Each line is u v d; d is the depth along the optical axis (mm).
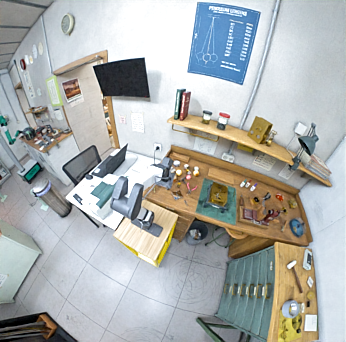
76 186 1043
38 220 1317
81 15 382
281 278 466
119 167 1281
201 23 414
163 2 332
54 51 657
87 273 1048
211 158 1145
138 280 1113
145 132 1227
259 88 604
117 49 662
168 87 836
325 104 399
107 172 1064
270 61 440
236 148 1000
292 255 561
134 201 349
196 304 963
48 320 457
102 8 358
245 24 329
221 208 790
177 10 370
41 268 880
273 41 335
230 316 648
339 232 370
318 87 364
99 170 1200
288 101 558
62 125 1619
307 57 286
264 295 501
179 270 1239
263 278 609
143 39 578
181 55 626
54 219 1410
